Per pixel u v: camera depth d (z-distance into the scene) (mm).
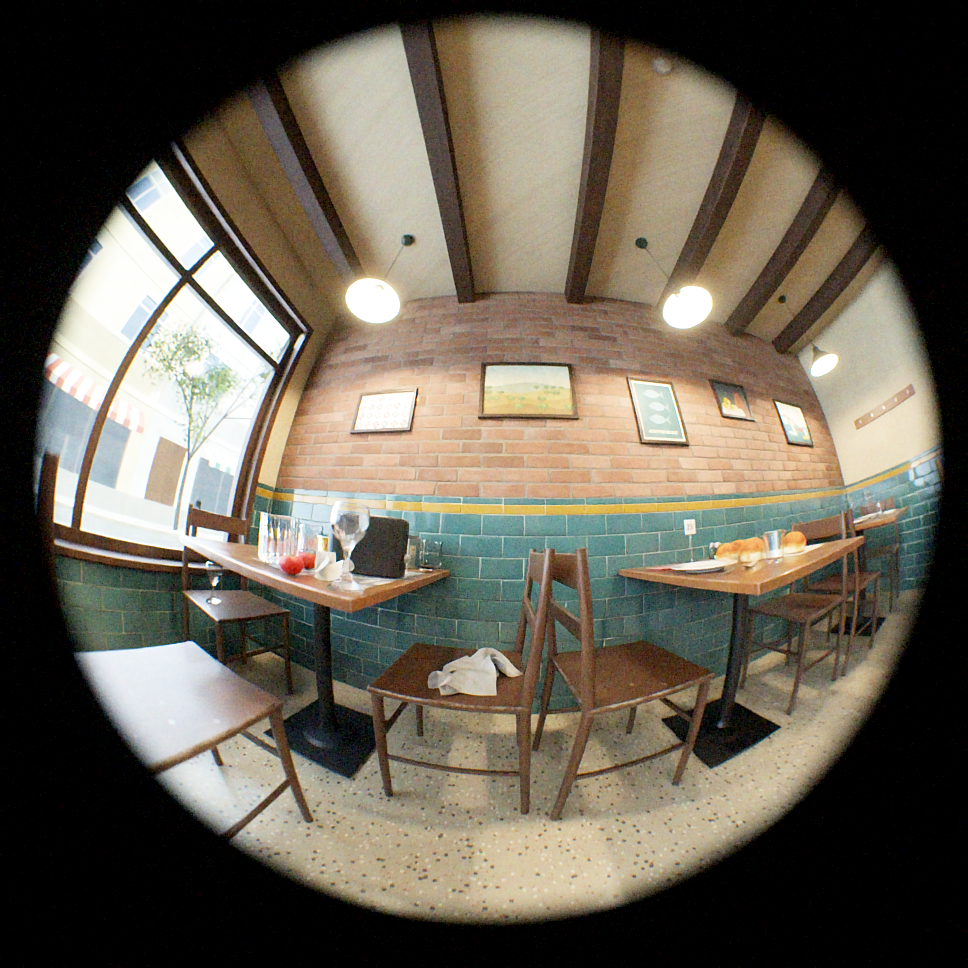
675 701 732
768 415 1235
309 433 1447
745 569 472
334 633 1053
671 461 1207
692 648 879
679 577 600
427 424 1379
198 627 611
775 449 1149
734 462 1161
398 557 693
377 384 1507
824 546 372
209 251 546
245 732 225
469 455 1304
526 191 941
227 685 242
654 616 972
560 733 706
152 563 433
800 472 1066
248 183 478
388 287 1033
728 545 710
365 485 1299
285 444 1451
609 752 529
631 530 1119
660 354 1434
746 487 1105
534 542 1146
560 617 658
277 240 936
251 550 629
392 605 1094
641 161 599
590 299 1635
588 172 699
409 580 680
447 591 1103
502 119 514
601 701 424
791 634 587
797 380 1312
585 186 785
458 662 665
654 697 392
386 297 1103
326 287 1523
